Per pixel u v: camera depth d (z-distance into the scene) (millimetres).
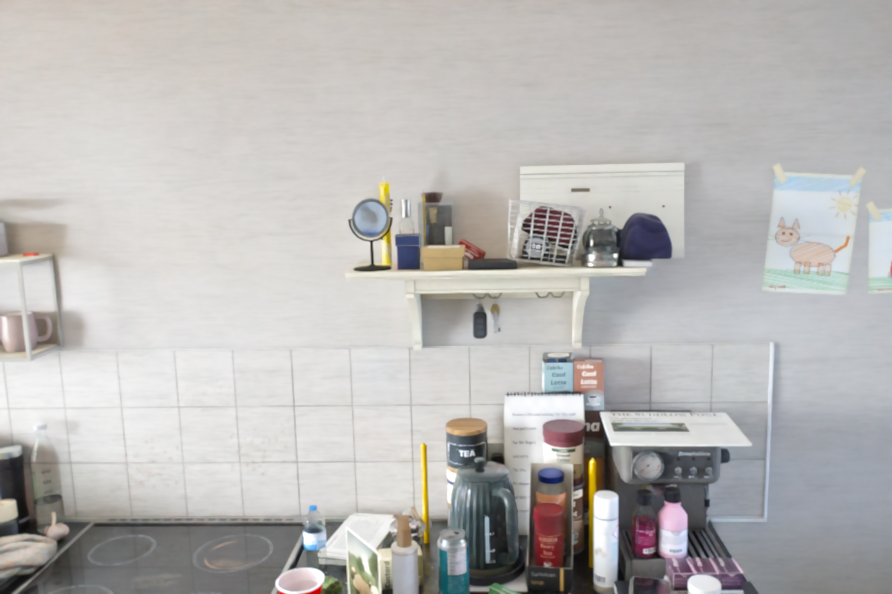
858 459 2012
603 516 1676
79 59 1935
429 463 2056
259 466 2079
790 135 1890
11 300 2043
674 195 1900
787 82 1871
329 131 1937
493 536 1731
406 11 1883
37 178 1988
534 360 2000
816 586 2072
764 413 1995
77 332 2049
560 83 1894
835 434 2004
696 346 1975
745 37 1858
